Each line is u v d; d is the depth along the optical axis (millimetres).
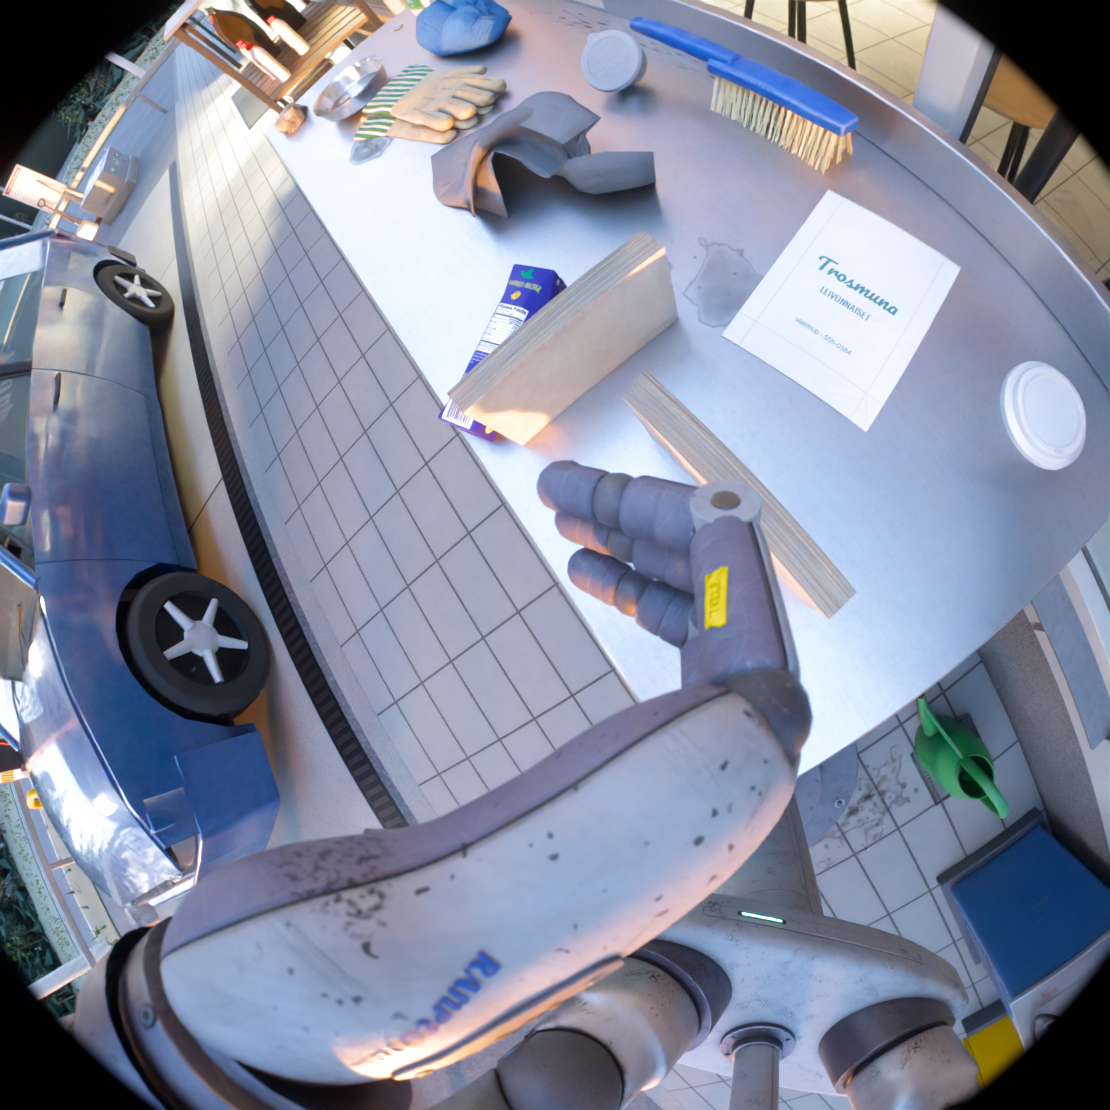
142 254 2692
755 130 327
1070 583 486
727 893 563
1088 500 235
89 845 1055
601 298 277
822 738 318
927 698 952
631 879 51
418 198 461
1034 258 219
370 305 1568
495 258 421
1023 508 261
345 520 1570
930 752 858
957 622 283
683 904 56
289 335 1735
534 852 52
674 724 61
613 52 321
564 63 398
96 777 922
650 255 262
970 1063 186
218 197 2197
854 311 307
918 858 923
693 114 348
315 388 1652
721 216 344
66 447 1211
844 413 314
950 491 285
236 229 2026
